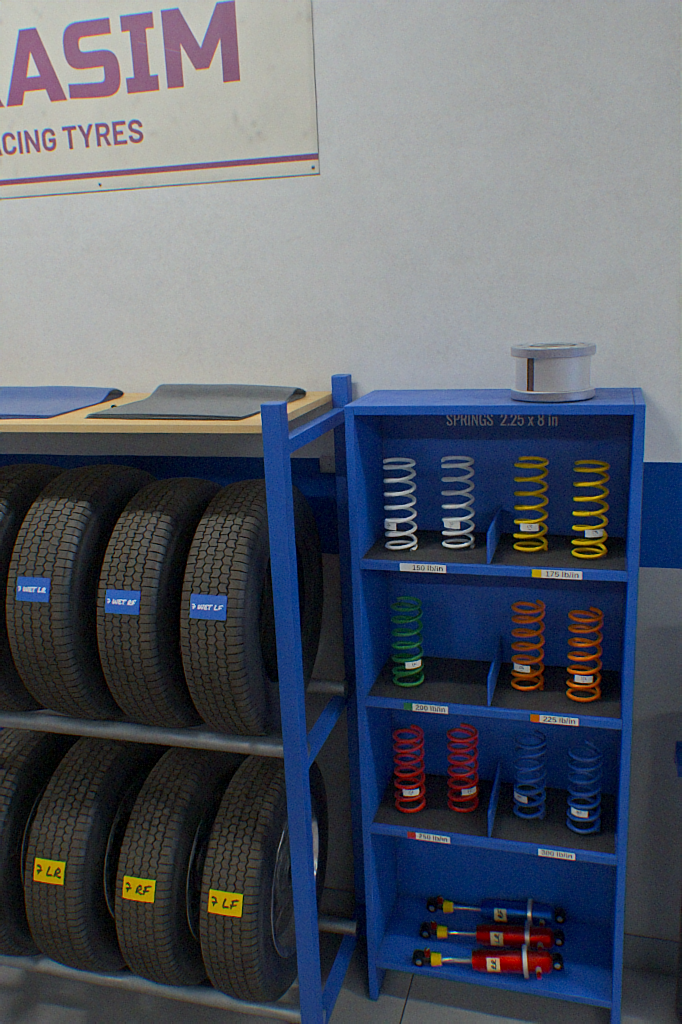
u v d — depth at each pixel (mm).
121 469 2017
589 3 1789
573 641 1978
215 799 2166
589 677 1934
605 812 2123
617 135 1835
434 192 1962
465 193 1945
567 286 1936
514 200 1921
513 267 1956
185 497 1895
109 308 2247
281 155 2030
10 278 2303
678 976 2122
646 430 1966
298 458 2210
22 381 2371
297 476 2223
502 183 1919
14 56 2145
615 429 1974
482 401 1842
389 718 2285
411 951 2236
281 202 2060
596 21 1794
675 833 2187
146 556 1786
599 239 1894
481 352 2022
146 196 2146
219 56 2012
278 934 2134
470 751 2273
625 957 2305
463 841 2056
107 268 2221
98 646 1909
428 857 2387
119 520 1855
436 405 1817
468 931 2252
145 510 1853
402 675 2059
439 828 2090
